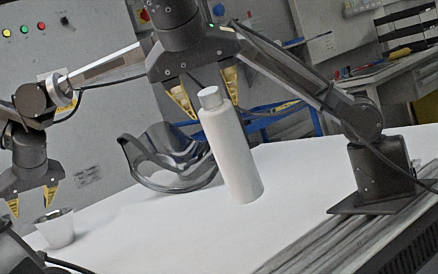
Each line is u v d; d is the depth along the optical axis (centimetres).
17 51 211.5
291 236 92.5
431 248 81.4
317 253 78.0
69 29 226.6
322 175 122.7
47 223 128.2
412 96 364.8
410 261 77.3
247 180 80.1
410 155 116.8
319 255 78.7
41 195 212.6
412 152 118.6
